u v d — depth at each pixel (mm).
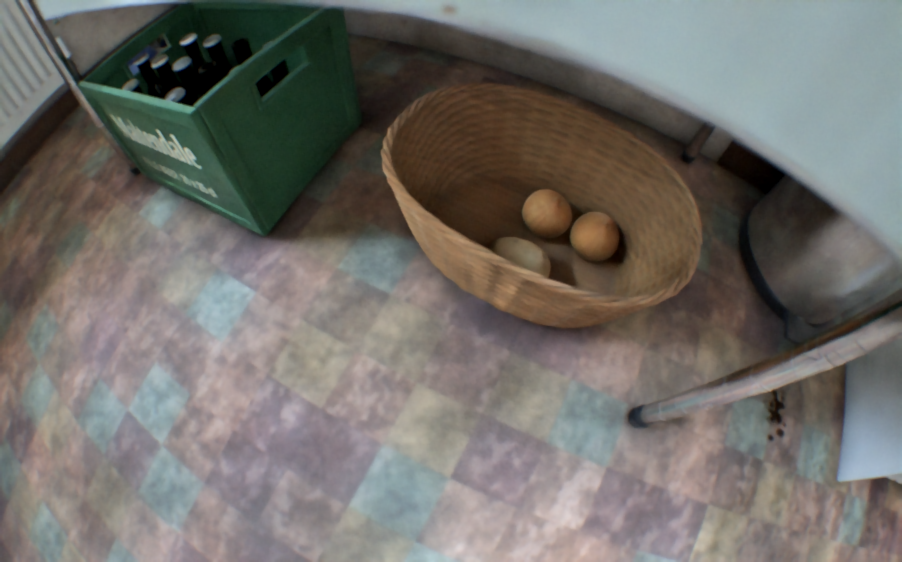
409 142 477
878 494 345
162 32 492
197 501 381
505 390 468
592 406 458
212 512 377
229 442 421
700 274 552
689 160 658
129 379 446
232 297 514
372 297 521
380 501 402
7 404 391
